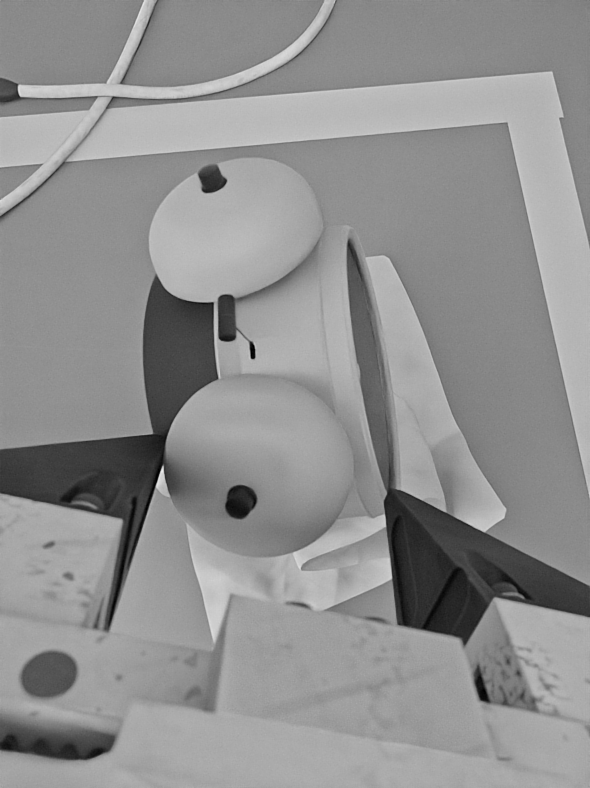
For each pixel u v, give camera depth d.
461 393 0.344
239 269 0.136
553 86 0.391
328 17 0.395
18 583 0.075
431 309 0.354
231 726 0.054
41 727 0.063
